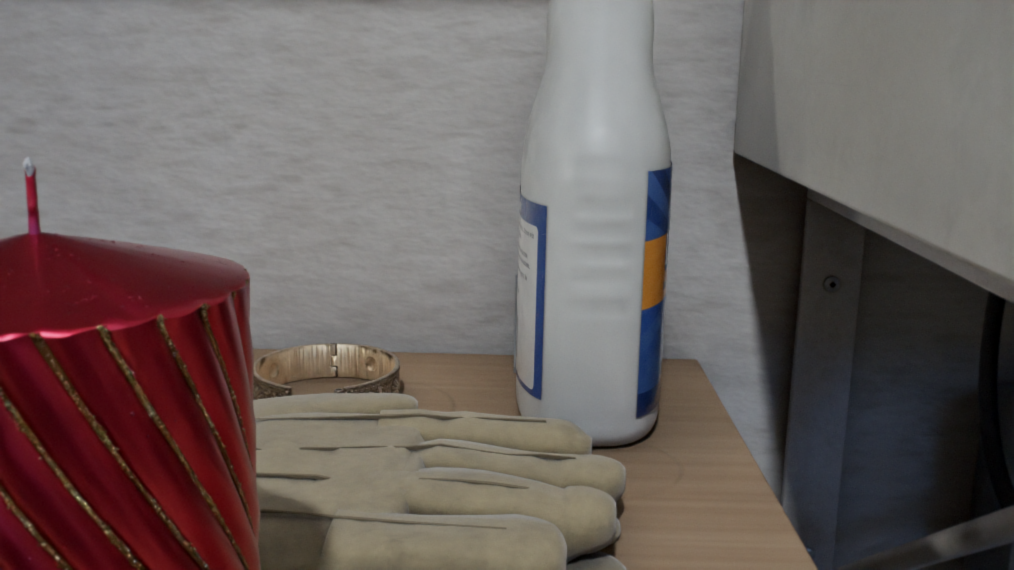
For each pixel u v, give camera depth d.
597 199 0.358
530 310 0.384
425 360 0.488
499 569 0.250
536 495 0.287
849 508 0.523
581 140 0.358
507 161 0.486
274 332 0.505
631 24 0.372
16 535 0.146
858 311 0.500
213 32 0.474
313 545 0.259
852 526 0.525
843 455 0.517
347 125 0.483
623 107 0.361
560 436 0.340
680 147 0.484
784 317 0.501
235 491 0.171
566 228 0.363
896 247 0.493
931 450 0.516
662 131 0.371
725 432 0.404
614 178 0.357
